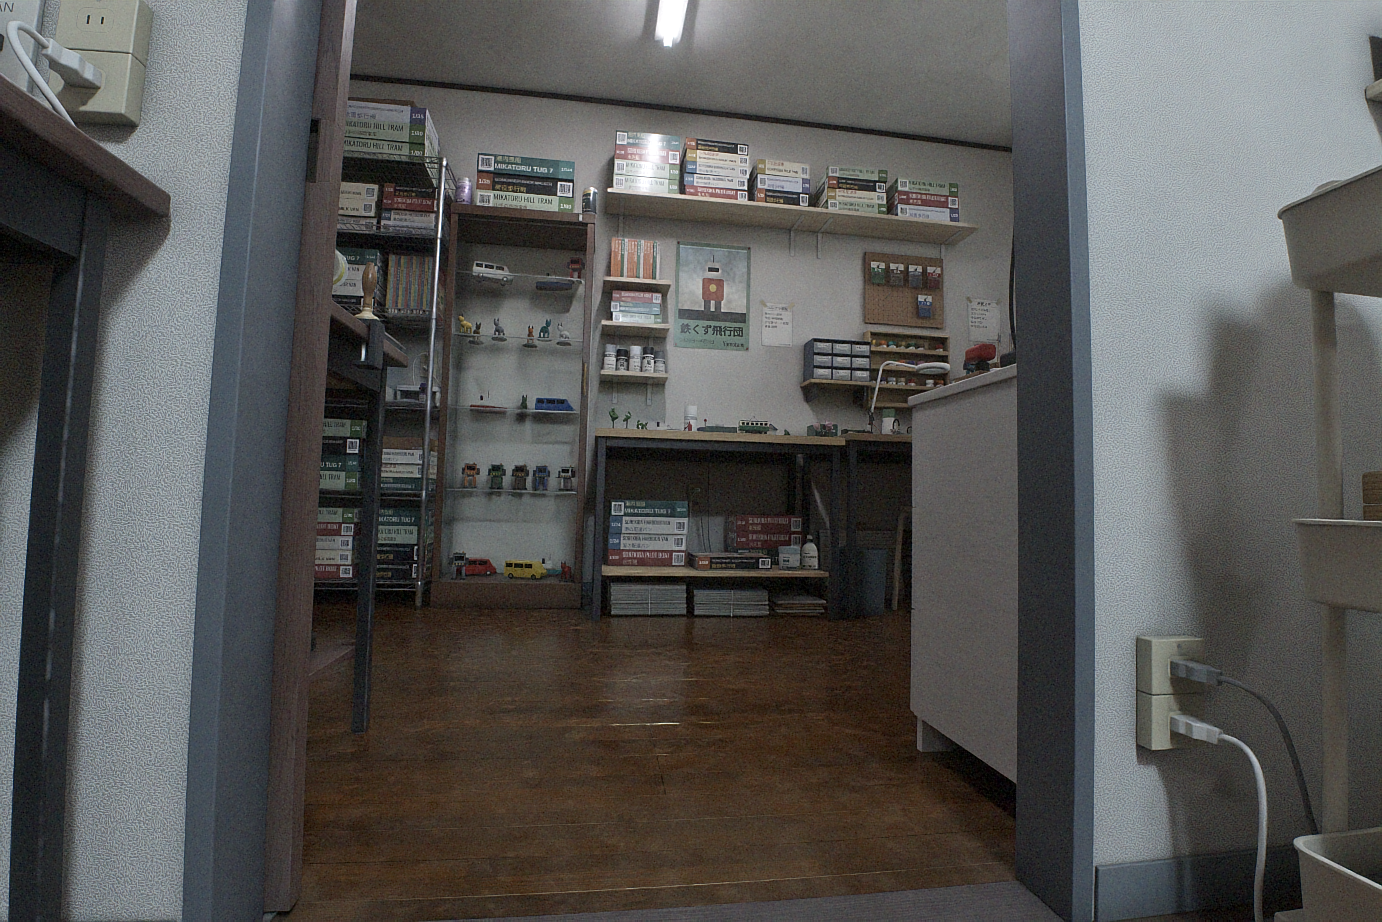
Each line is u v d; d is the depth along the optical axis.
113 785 0.540
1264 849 0.573
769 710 1.344
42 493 0.487
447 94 2.879
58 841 0.488
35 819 0.472
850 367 2.929
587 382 2.552
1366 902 0.472
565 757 1.073
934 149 3.218
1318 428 0.581
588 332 2.564
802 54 2.636
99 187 0.501
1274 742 0.710
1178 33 0.750
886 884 0.730
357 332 0.976
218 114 0.586
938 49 2.573
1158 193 0.730
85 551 0.548
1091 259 0.711
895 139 3.190
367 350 1.093
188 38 0.586
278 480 0.647
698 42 2.583
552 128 2.940
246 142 0.580
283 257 0.638
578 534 2.511
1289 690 0.717
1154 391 0.713
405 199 2.563
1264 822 0.573
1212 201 0.741
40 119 0.420
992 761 0.925
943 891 0.717
